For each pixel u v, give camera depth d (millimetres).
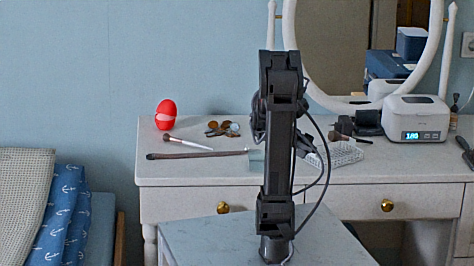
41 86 2346
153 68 2356
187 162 2099
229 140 2240
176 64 2358
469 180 2094
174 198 2040
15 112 2369
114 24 2294
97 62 2333
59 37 2293
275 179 1645
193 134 2270
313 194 2072
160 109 2265
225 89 2402
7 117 2373
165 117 2263
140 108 2401
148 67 2354
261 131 1908
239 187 2045
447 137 2310
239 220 1854
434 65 2432
